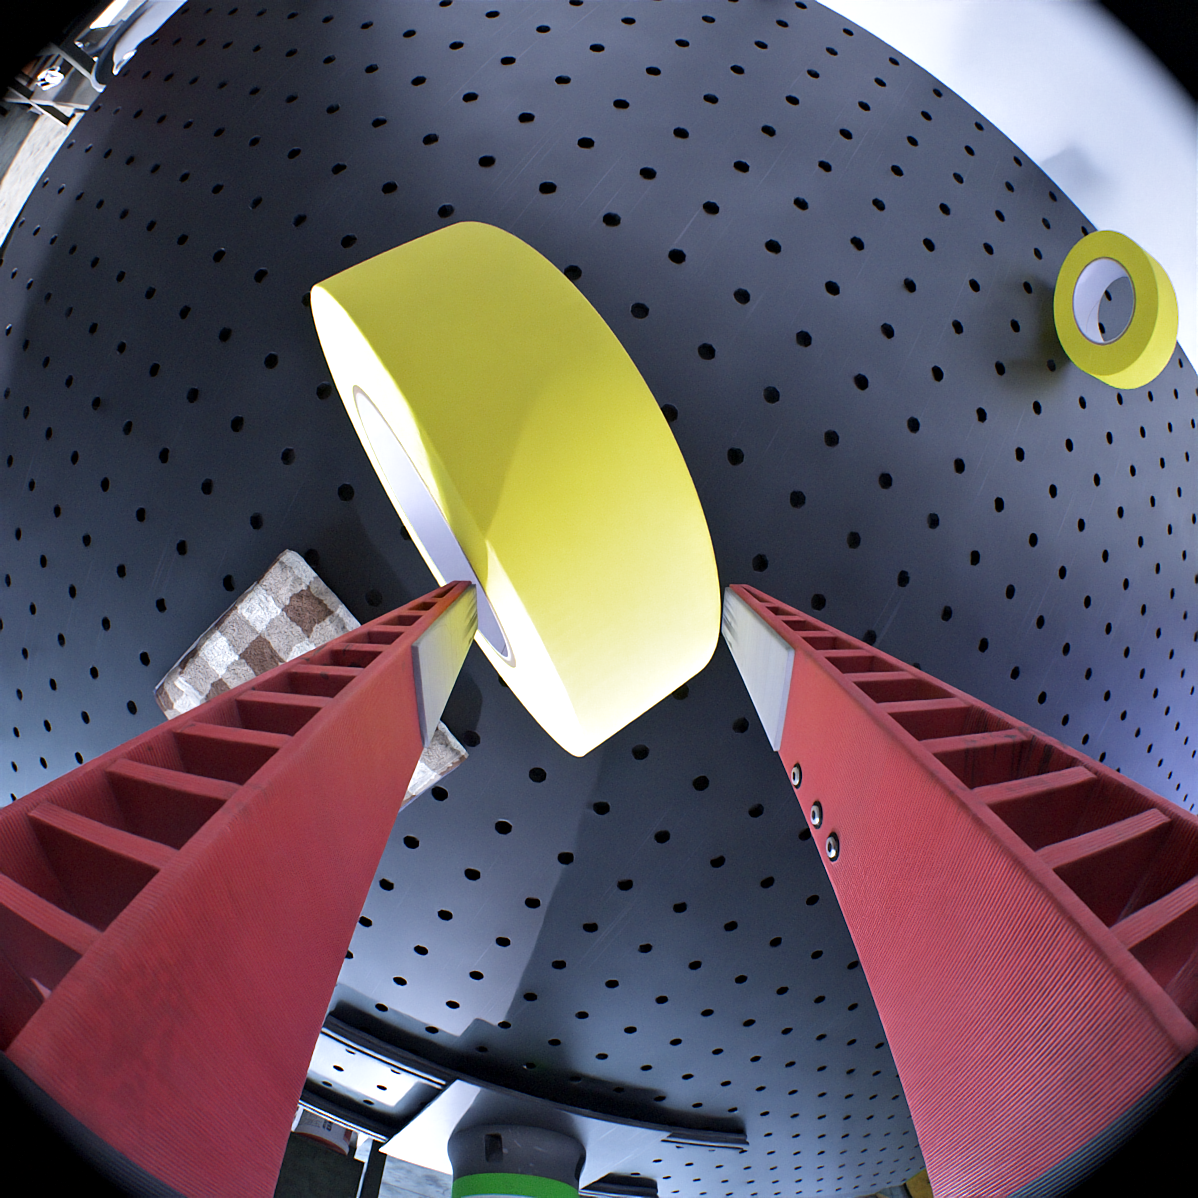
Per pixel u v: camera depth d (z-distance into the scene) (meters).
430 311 0.091
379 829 0.064
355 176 0.338
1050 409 0.388
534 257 0.098
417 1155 0.433
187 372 0.349
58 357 0.334
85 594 0.363
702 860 0.416
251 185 0.331
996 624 0.408
